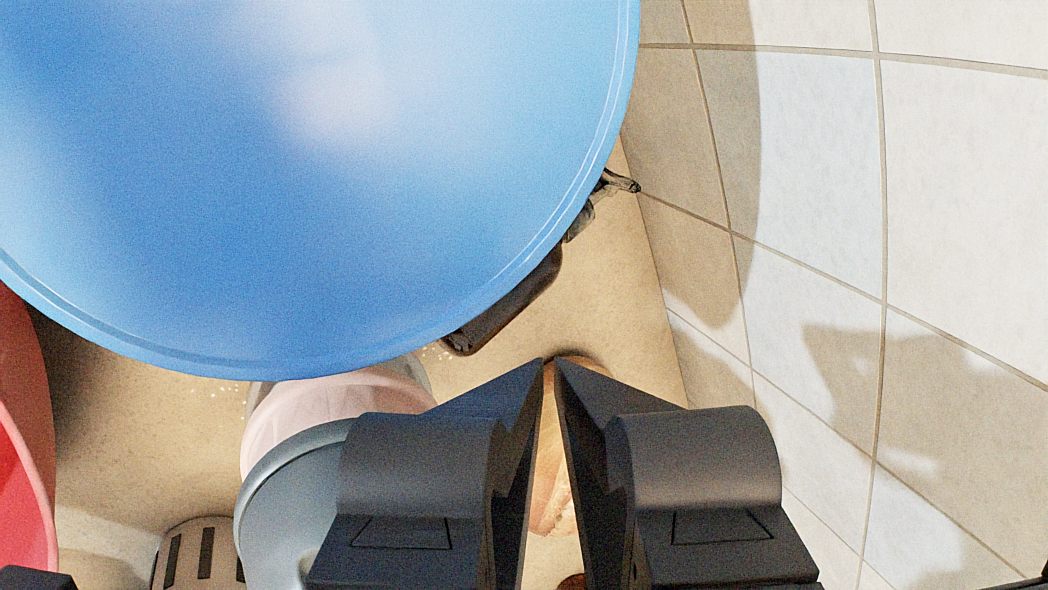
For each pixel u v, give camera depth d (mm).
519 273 178
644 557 61
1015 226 138
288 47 130
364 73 139
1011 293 149
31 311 270
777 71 201
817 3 166
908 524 251
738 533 63
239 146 135
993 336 162
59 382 291
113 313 139
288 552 153
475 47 146
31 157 116
